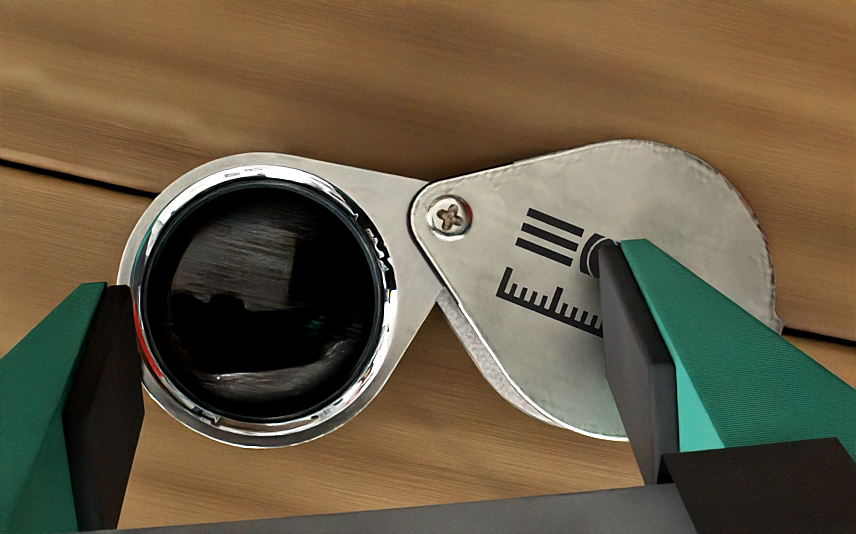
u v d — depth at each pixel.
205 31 0.206
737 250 0.193
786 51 0.218
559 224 0.190
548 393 0.189
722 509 0.065
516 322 0.188
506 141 0.211
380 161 0.209
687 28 0.216
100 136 0.203
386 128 0.209
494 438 0.209
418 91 0.210
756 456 0.070
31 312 0.200
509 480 0.209
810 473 0.068
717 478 0.068
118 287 0.177
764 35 0.218
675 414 0.154
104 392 0.157
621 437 0.189
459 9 0.212
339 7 0.209
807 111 0.218
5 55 0.202
